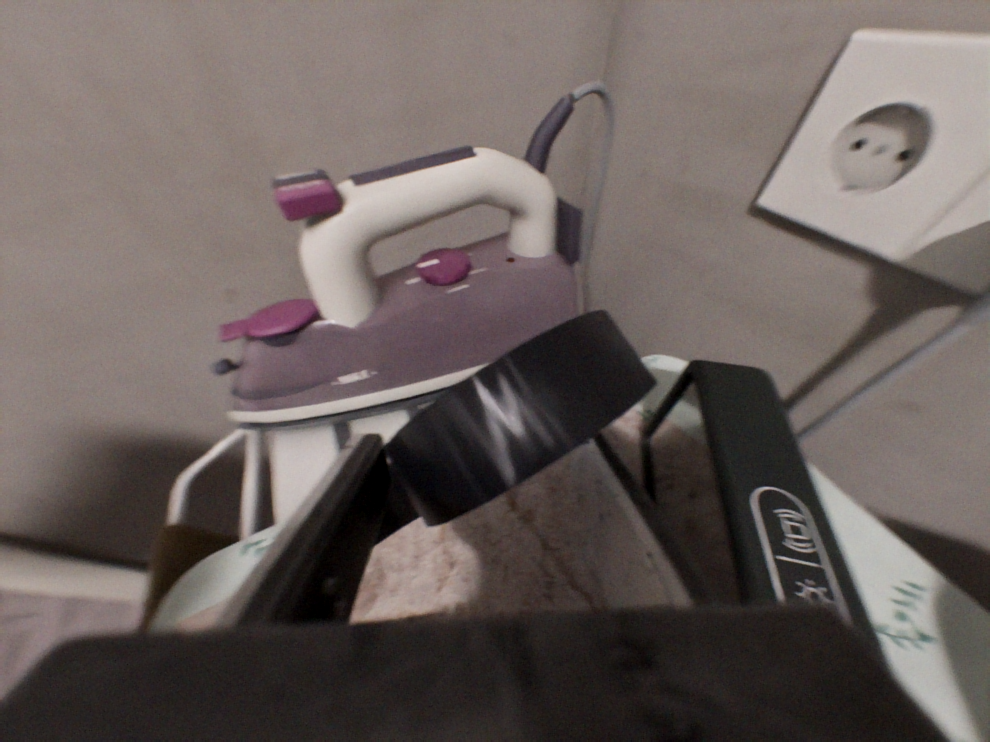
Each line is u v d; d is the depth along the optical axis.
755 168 0.224
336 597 0.066
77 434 0.312
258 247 0.274
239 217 0.255
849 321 0.208
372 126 0.253
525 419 0.067
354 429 0.248
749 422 0.127
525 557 0.174
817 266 0.212
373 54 0.226
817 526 0.102
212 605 0.163
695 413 0.148
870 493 0.232
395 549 0.177
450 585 0.166
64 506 0.359
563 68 0.286
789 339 0.243
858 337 0.207
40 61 0.172
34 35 0.166
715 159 0.244
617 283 0.388
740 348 0.280
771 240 0.230
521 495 0.195
